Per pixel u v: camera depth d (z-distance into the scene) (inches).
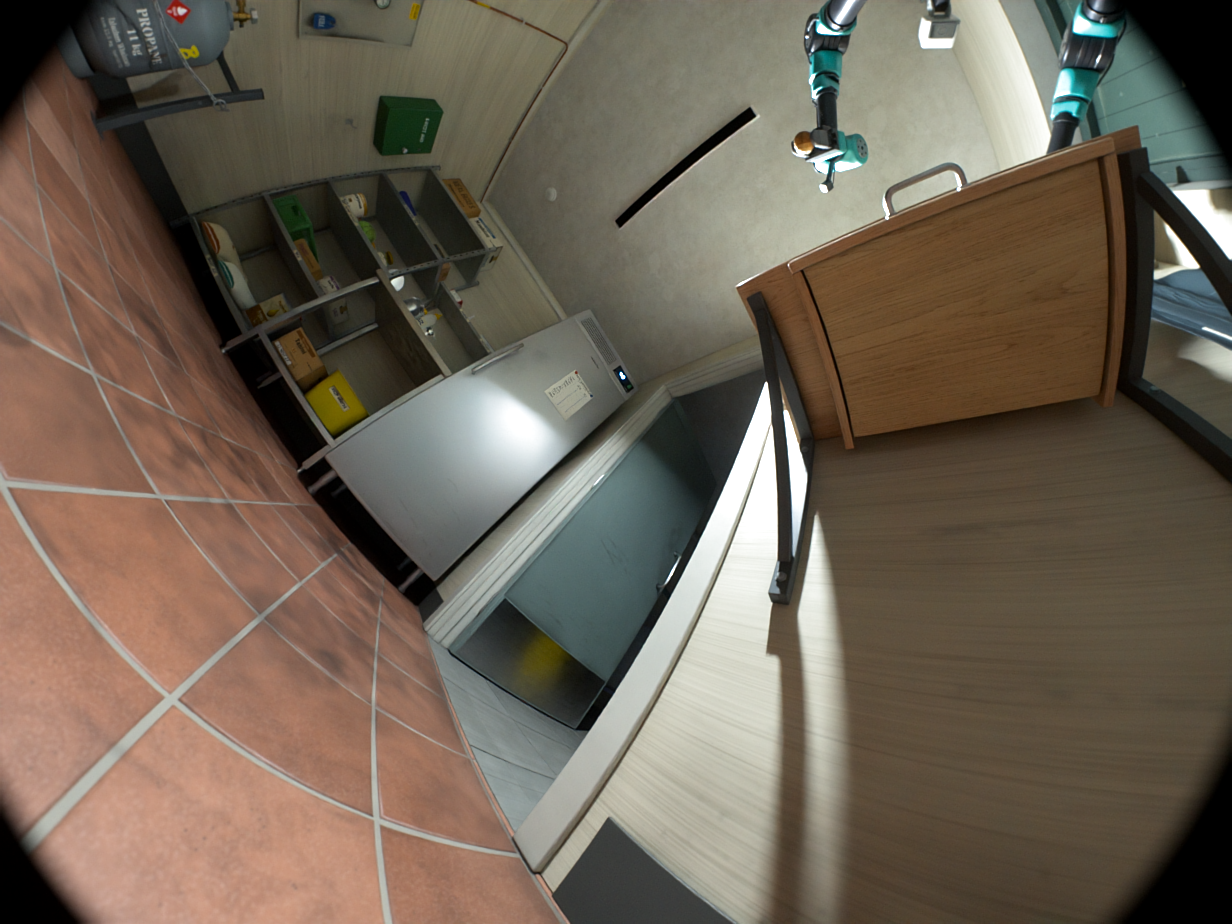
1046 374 7.20
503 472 53.49
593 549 53.84
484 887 5.12
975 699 4.97
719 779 8.49
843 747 6.96
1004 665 4.90
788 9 18.72
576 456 68.76
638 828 7.98
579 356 69.62
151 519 5.25
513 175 75.28
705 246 64.31
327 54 16.48
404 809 6.59
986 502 9.37
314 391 40.81
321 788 4.80
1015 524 7.54
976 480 10.52
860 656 9.30
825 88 14.11
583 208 73.56
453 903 3.89
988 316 8.37
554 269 94.46
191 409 12.29
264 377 42.86
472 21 23.91
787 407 23.22
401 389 65.76
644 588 62.36
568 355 67.37
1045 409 8.81
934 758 4.65
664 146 51.32
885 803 4.60
